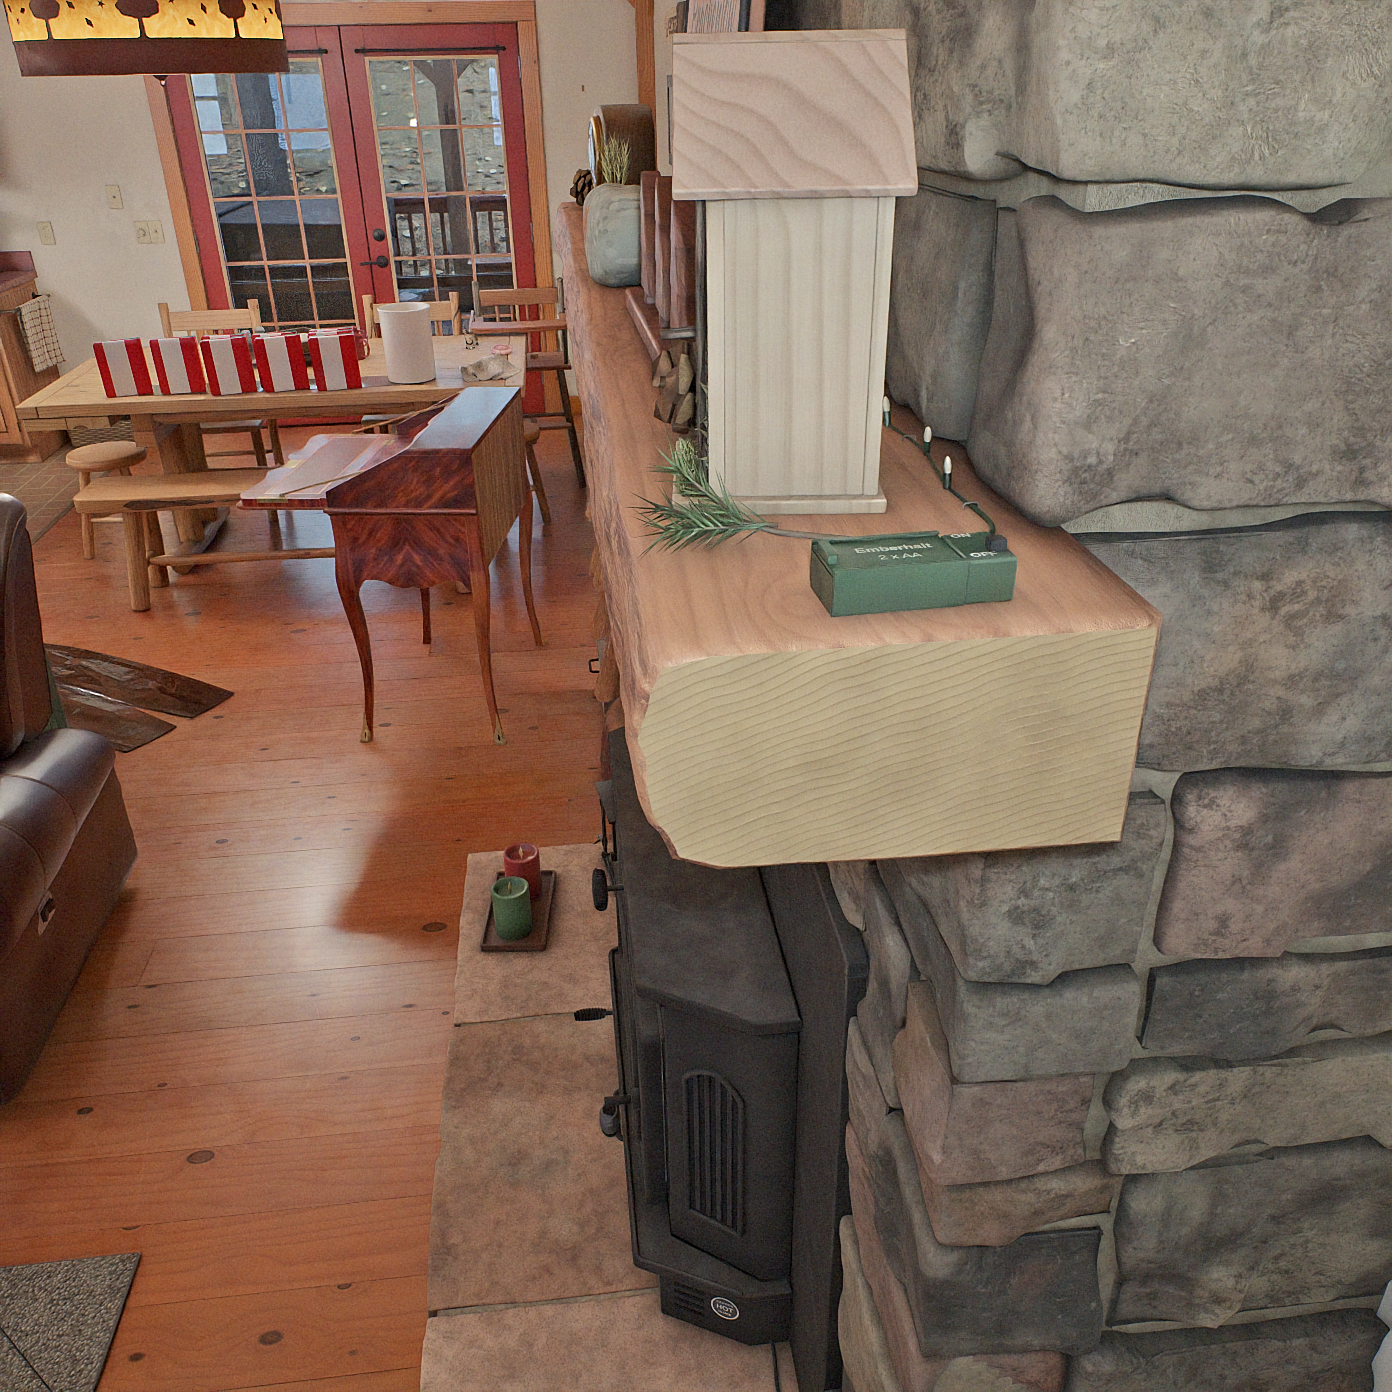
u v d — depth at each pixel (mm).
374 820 3285
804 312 592
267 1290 2019
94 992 2686
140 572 4544
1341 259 559
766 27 1243
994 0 584
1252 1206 897
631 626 537
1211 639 641
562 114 6403
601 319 1145
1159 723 671
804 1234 1439
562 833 3213
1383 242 550
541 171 6503
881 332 596
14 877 2185
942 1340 918
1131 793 710
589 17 6210
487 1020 2201
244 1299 2005
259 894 2997
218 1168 2246
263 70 4157
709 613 520
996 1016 747
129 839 2982
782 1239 1542
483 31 6186
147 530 4678
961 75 615
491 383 4600
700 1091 1478
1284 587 634
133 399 4467
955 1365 956
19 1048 2349
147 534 4687
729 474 631
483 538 3404
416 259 6662
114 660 4199
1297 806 709
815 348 600
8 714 2601
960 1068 770
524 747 3626
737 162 556
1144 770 706
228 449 6598
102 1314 1975
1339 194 563
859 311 591
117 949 2817
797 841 540
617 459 736
